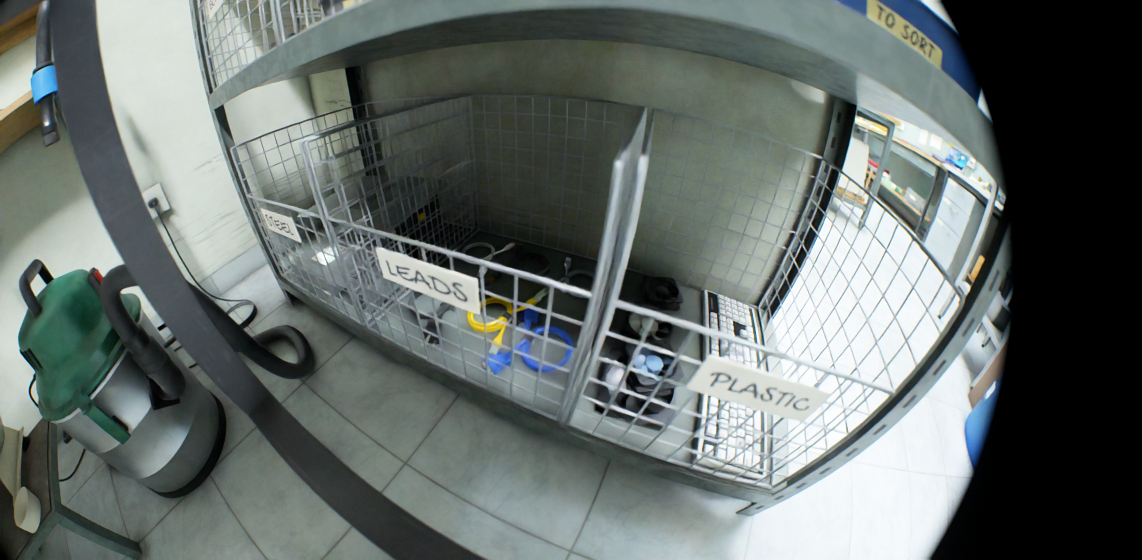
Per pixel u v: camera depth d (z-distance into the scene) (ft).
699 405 1.226
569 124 1.926
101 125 0.368
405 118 2.637
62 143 0.965
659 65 1.378
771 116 1.116
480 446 1.556
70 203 1.195
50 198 0.988
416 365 1.712
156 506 0.999
